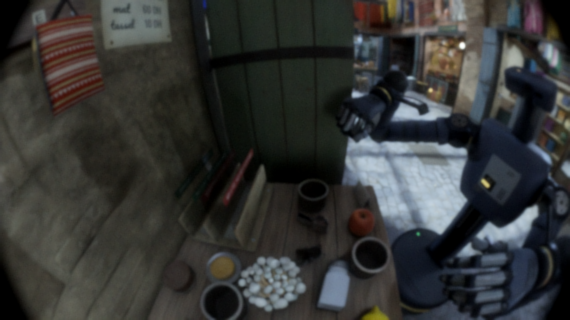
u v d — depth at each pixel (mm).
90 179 165
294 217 445
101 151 188
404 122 553
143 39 227
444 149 2029
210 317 197
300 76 456
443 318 509
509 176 227
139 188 272
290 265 278
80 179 146
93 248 149
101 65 156
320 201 426
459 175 1532
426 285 576
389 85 336
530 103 135
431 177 1586
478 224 432
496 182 272
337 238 381
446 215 1150
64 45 57
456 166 1673
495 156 276
